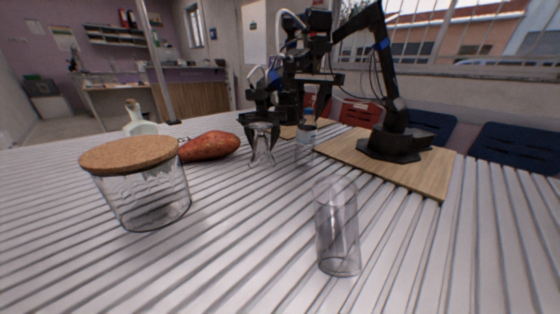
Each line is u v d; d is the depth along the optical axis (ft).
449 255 1.026
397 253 0.986
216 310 0.735
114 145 1.015
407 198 1.461
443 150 2.157
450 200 1.395
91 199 1.283
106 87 8.599
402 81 5.281
